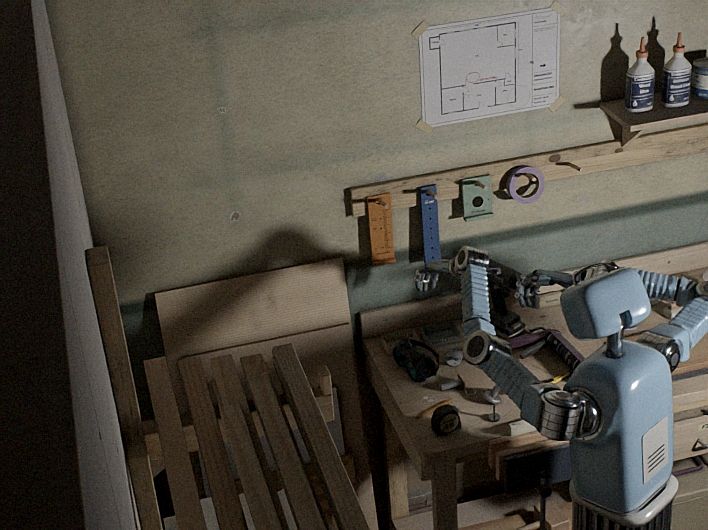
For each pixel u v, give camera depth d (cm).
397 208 338.7
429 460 306.8
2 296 80.6
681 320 294.4
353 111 323.0
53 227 89.7
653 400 268.3
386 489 389.5
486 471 397.7
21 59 126.9
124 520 133.9
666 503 281.0
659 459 276.2
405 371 339.7
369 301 353.3
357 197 333.5
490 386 330.1
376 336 357.4
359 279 348.8
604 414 263.9
